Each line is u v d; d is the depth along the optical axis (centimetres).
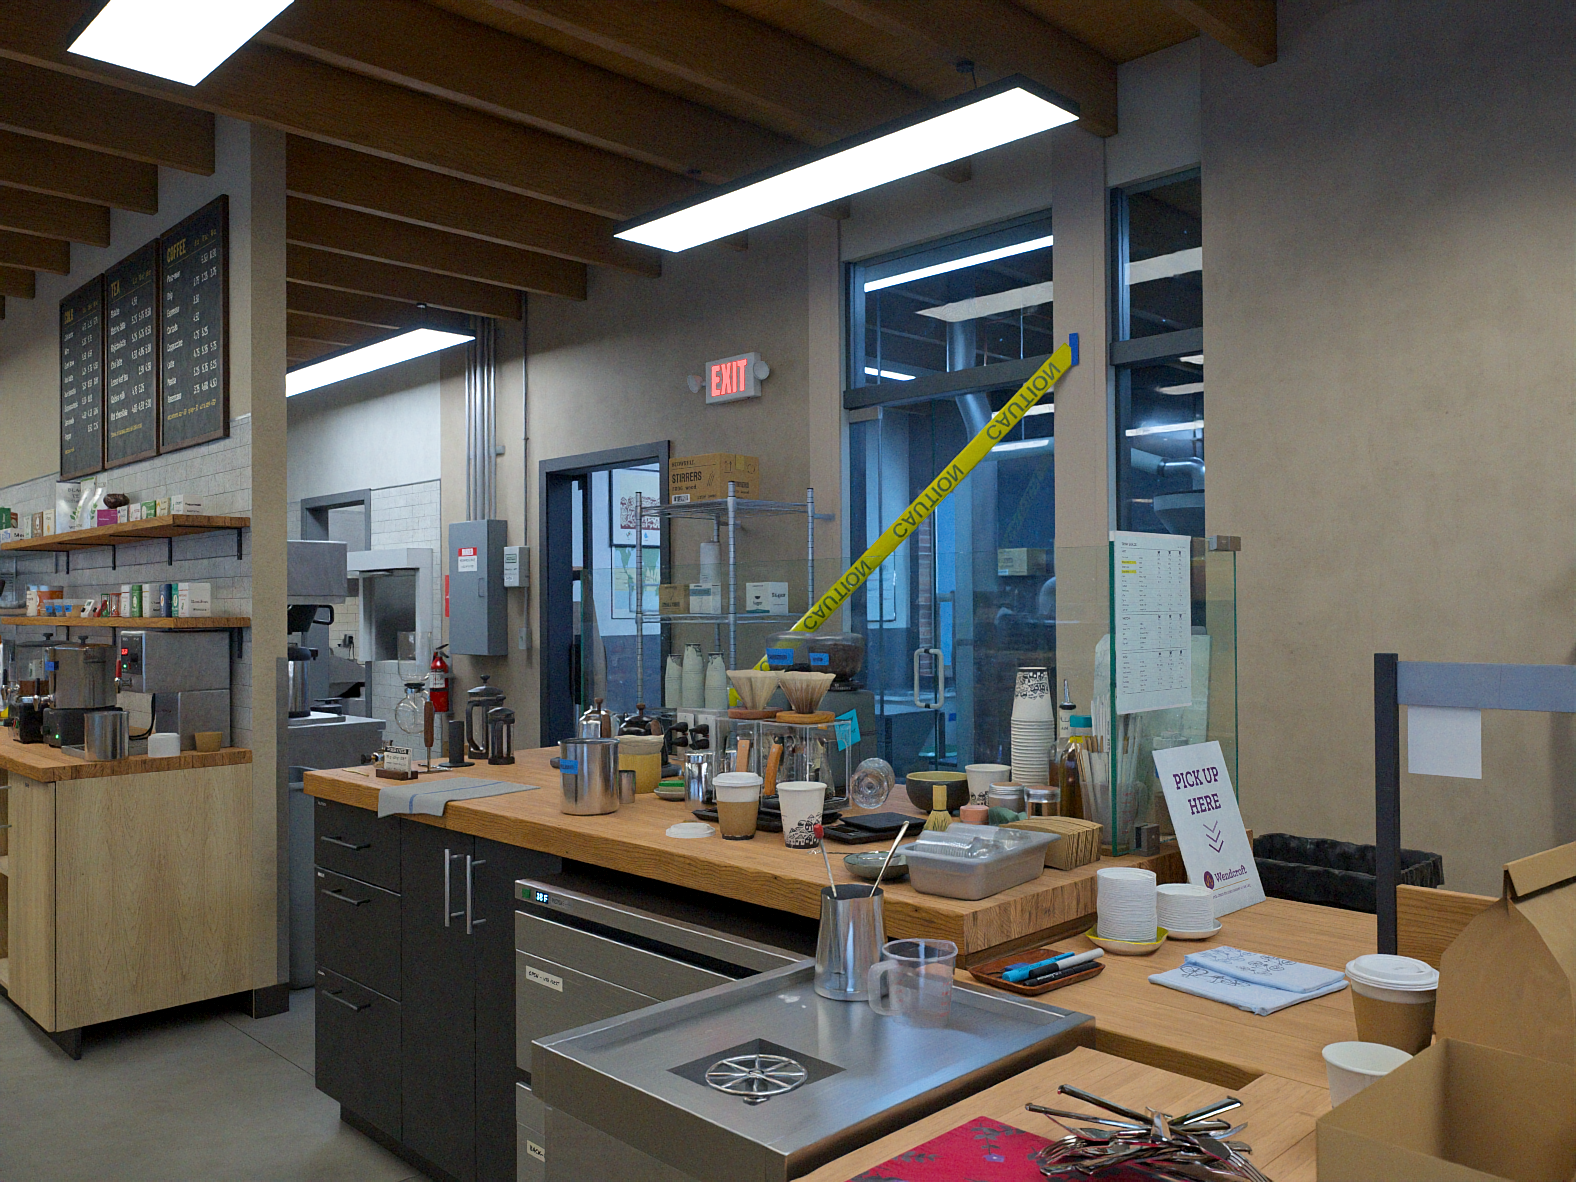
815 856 212.7
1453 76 325.3
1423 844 330.3
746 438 544.2
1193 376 853.3
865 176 394.7
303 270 589.2
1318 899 290.2
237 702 427.2
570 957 222.7
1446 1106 83.8
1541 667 138.2
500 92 386.4
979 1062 133.8
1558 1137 79.0
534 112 395.1
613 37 341.9
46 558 601.8
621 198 494.9
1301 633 353.8
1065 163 427.6
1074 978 165.1
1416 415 331.8
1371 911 283.0
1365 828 341.1
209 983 407.0
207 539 447.8
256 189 420.9
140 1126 330.3
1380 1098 76.7
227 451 434.1
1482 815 320.1
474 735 709.0
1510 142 315.7
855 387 507.6
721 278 556.3
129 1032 404.2
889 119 424.1
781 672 240.9
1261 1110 124.2
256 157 421.1
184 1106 343.4
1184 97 398.1
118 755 389.1
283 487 426.2
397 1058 296.2
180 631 415.5
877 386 493.4
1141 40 397.1
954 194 464.6
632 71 417.2
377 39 357.9
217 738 412.2
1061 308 428.7
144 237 498.2
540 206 539.7
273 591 423.3
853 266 507.7
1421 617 330.8
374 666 798.1
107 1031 405.3
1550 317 309.2
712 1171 118.9
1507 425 316.1
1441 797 327.2
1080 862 202.4
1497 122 317.8
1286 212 357.1
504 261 596.7
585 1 335.5
